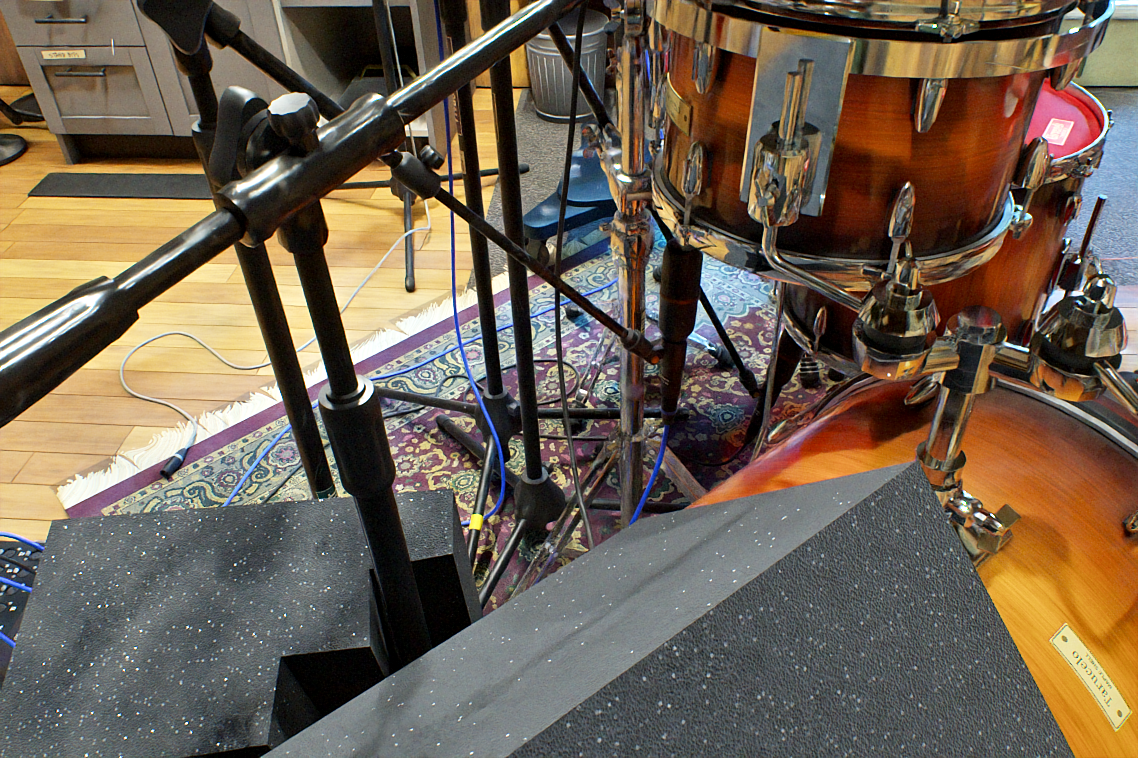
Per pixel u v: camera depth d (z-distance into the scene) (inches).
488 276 56.12
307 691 27.27
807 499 20.64
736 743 15.99
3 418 13.96
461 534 29.75
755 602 16.78
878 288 25.00
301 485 66.19
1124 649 30.04
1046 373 24.33
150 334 81.74
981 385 26.24
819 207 26.78
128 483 66.99
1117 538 32.07
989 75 24.82
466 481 65.90
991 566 30.59
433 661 24.27
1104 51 110.77
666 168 32.96
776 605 16.94
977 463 33.92
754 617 16.70
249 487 66.23
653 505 60.66
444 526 27.50
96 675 25.03
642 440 50.74
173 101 101.16
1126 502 33.03
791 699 16.62
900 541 18.42
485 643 23.16
